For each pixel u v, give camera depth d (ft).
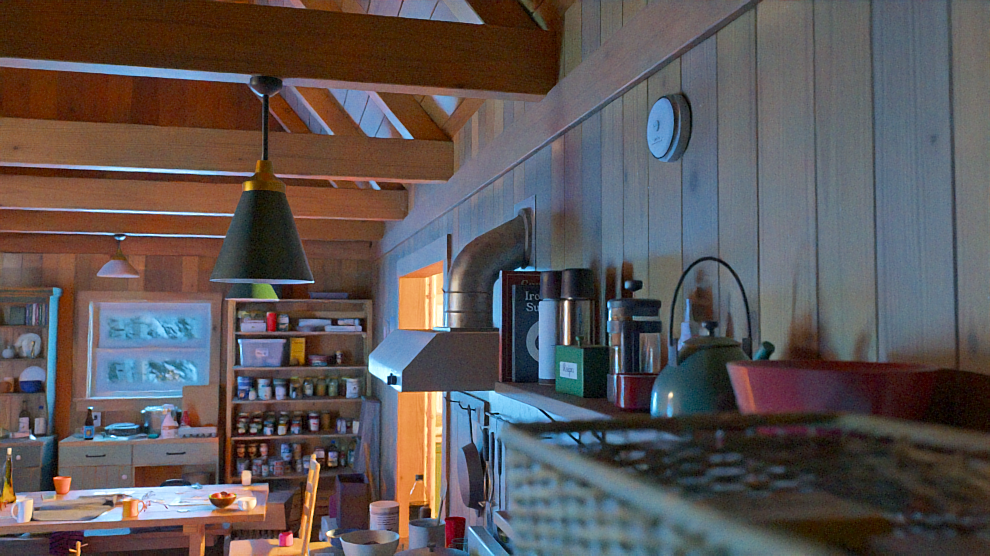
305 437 23.464
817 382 2.826
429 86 7.588
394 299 19.782
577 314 5.997
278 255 7.000
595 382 5.329
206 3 7.161
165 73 7.199
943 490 1.546
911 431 1.616
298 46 7.325
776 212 4.252
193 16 7.131
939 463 1.562
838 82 3.783
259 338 24.616
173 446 22.300
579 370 5.361
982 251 2.980
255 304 24.636
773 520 1.413
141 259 23.964
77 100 23.773
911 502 1.603
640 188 5.917
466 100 11.278
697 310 5.060
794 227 4.098
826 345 3.837
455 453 12.288
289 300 23.543
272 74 7.261
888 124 3.460
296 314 24.817
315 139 12.328
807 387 2.846
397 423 18.406
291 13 7.325
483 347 7.149
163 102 24.311
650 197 5.747
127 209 16.406
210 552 21.816
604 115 6.624
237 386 24.407
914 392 2.834
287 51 7.301
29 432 21.953
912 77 3.330
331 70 7.382
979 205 2.996
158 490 17.472
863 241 3.601
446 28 7.644
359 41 7.452
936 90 3.204
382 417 21.905
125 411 23.669
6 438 22.178
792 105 4.131
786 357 4.147
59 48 6.872
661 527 0.992
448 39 7.643
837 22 3.797
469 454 10.399
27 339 23.106
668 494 0.967
